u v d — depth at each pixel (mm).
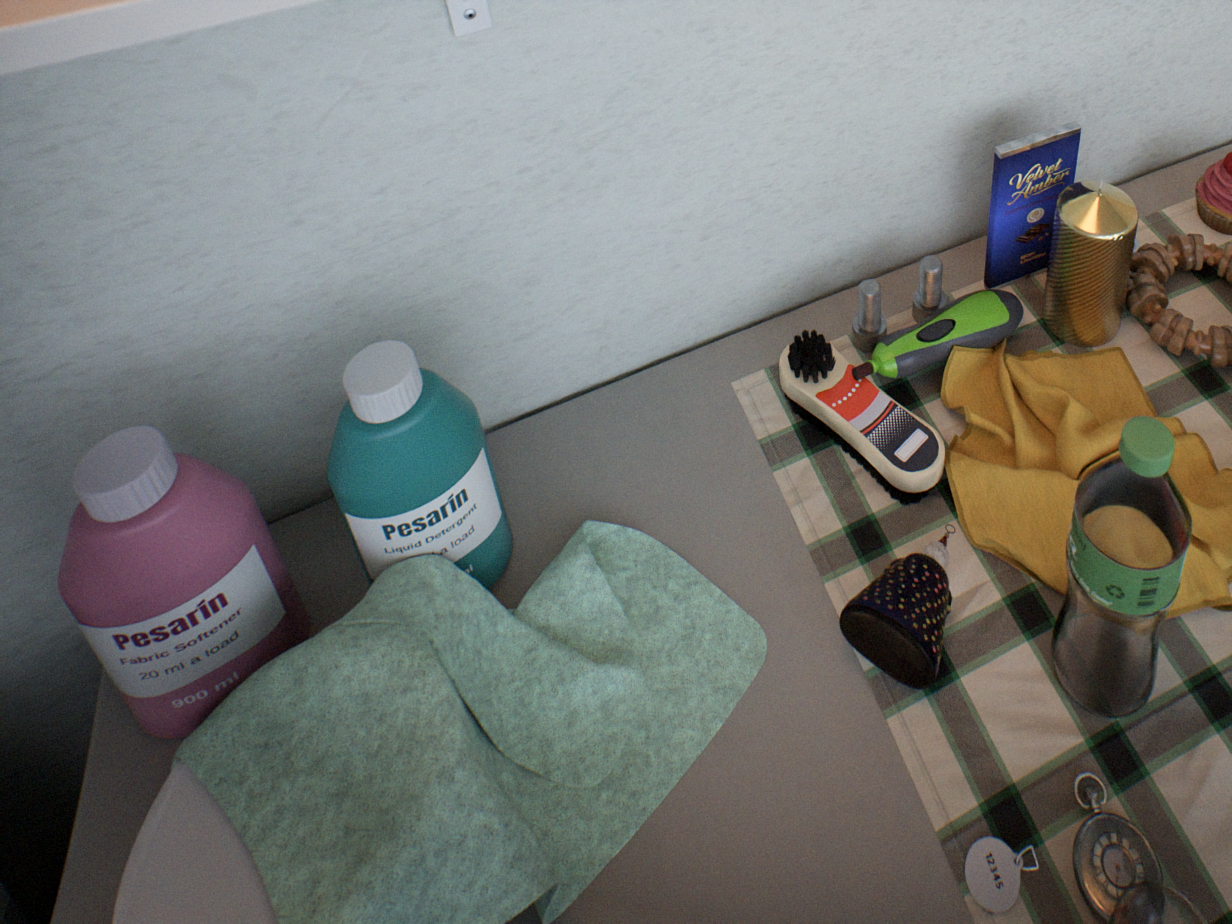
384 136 769
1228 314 1036
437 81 764
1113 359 995
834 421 915
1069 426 907
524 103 804
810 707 781
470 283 867
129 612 705
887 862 717
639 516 888
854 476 910
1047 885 709
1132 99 1116
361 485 739
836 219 1016
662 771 753
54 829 967
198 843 647
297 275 796
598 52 808
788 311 1053
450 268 852
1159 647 810
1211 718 777
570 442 939
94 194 704
